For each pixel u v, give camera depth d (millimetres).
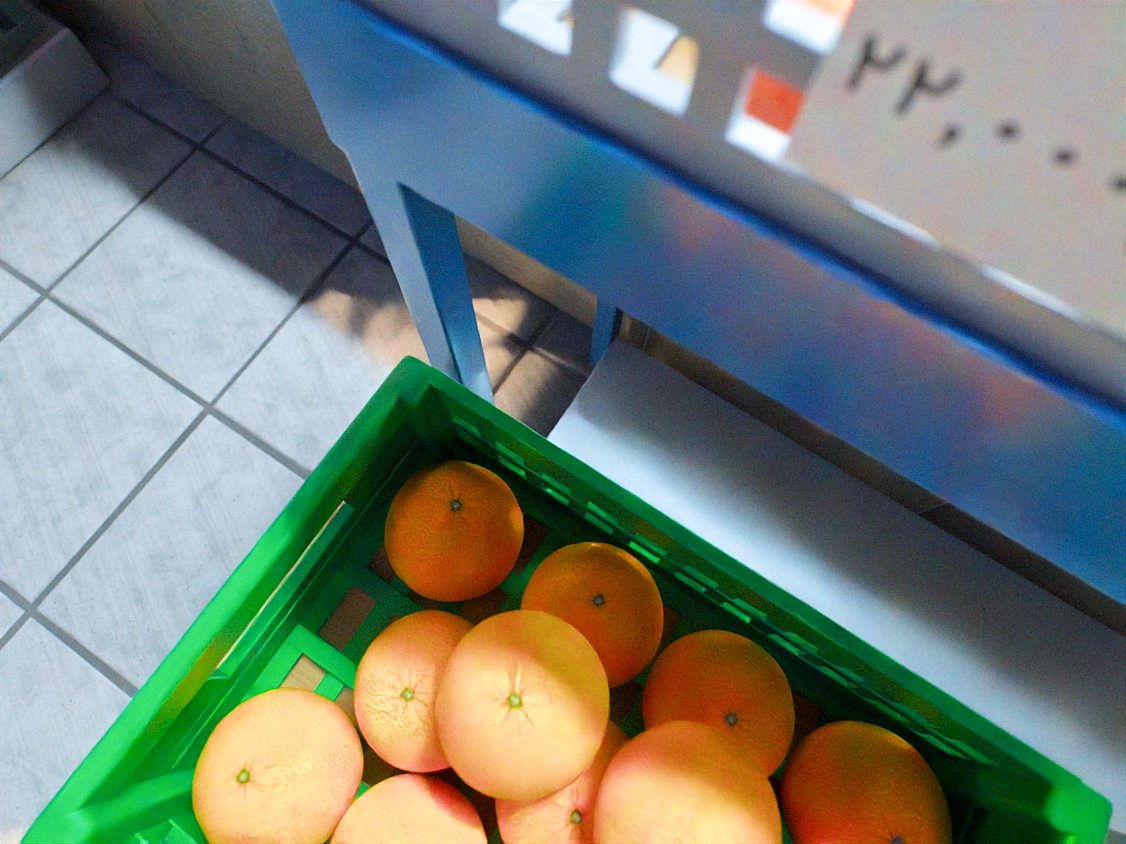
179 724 312
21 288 947
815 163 132
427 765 307
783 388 196
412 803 297
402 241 281
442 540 324
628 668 319
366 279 959
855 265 149
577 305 902
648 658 327
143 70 1079
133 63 1084
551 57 150
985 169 113
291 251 973
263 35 793
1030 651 693
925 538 730
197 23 863
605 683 278
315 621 378
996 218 119
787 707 311
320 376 909
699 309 187
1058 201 110
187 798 332
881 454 194
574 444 760
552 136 162
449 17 158
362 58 181
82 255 969
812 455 760
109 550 830
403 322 937
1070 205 110
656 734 271
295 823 289
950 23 98
